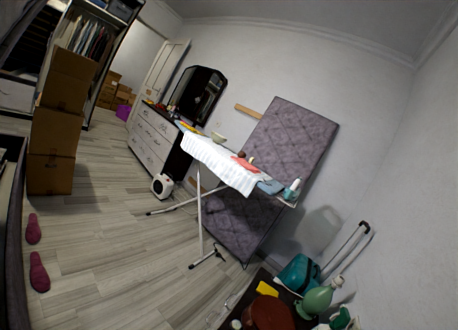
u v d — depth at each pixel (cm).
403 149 80.3
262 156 153.3
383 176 95.8
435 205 33.6
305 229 141.3
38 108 61.4
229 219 153.2
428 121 57.8
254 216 143.7
